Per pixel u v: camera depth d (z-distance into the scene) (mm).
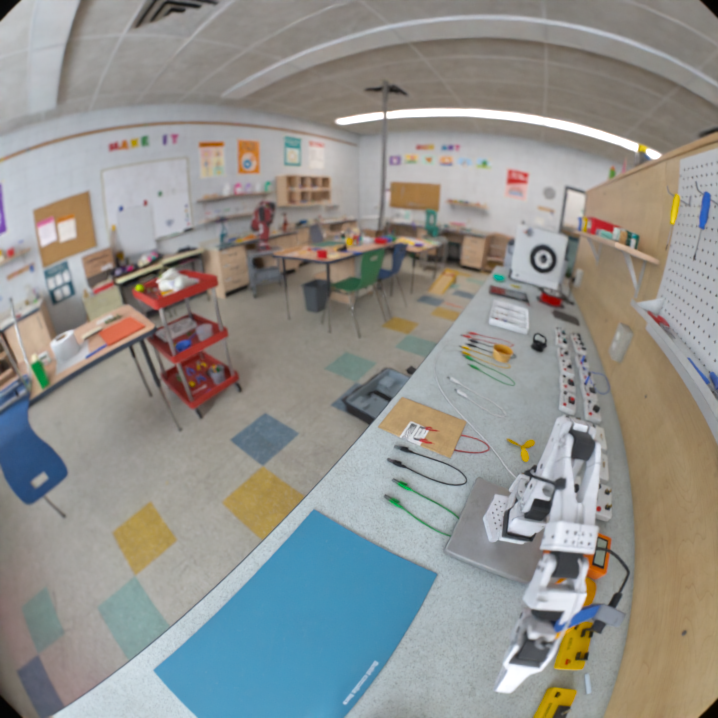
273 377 2050
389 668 216
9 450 467
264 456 1427
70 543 690
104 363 2127
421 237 5305
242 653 215
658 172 398
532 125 2855
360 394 1816
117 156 1857
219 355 2301
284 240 4071
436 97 2679
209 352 2341
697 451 221
